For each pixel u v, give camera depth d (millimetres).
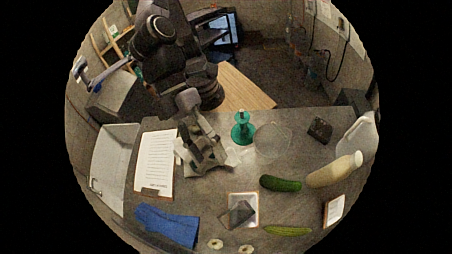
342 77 1078
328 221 208
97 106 795
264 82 1874
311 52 1775
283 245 231
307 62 1595
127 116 1044
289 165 401
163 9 144
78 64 212
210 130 179
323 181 239
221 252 260
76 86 653
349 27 508
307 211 288
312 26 1429
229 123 543
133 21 1198
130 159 524
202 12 1395
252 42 2553
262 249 243
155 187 430
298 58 1810
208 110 744
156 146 537
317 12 1059
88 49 704
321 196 301
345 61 926
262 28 2497
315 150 403
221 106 747
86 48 654
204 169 410
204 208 371
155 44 135
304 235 229
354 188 241
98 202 340
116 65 388
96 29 686
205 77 229
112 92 935
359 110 589
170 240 296
